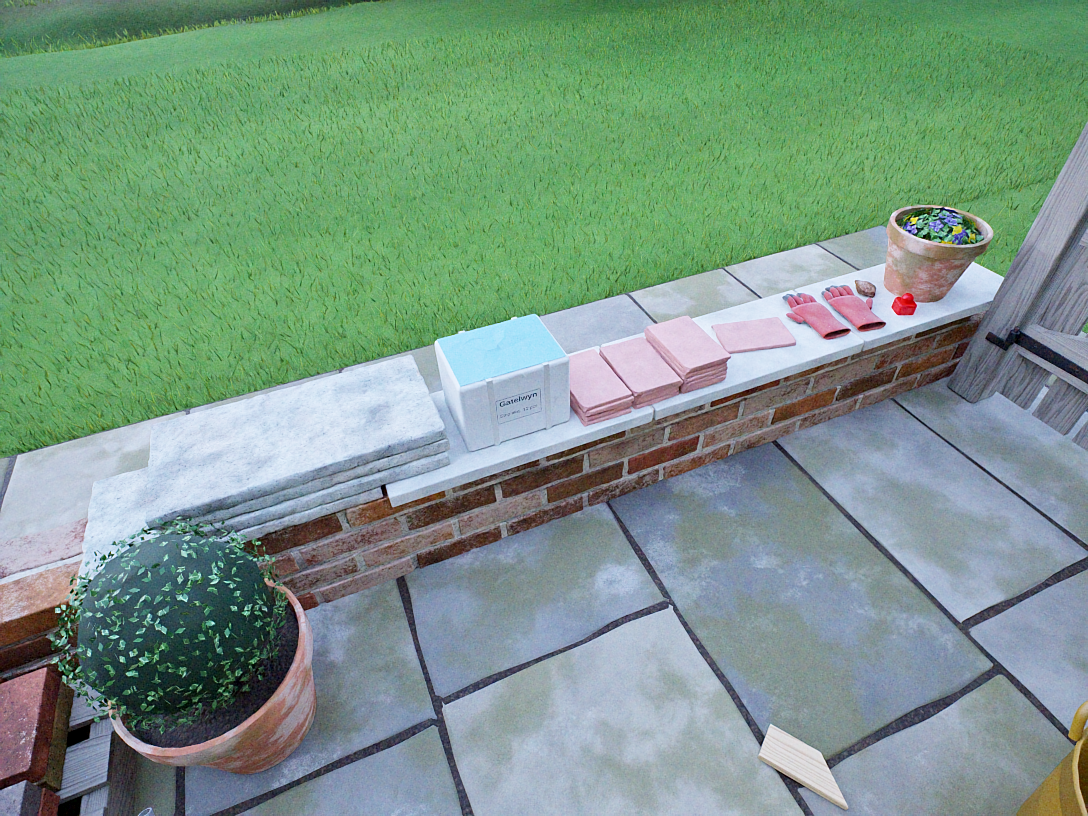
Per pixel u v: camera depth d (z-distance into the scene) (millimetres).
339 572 1466
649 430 1607
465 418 1336
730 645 1403
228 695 1018
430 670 1386
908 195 3118
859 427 1905
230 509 1232
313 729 1298
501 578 1552
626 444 1599
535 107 4359
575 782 1208
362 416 1362
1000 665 1355
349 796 1203
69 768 1147
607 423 1469
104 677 918
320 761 1252
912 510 1665
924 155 3488
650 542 1617
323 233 3042
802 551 1582
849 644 1396
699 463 1792
